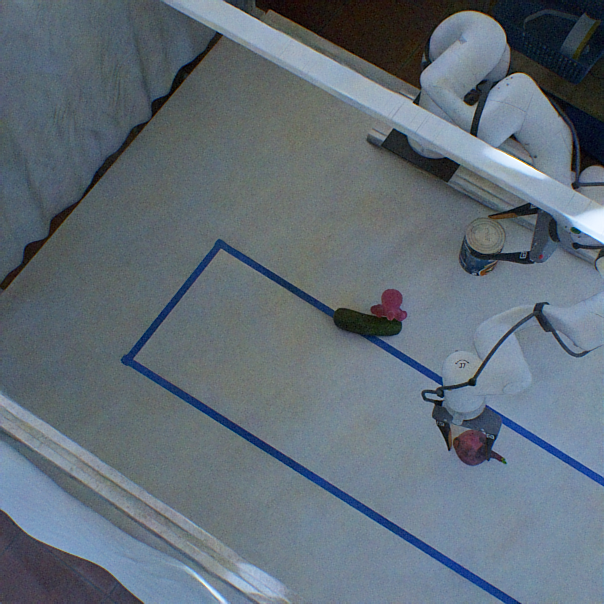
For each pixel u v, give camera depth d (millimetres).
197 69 2600
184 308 2338
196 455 2201
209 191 2459
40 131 2162
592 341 1839
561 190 1271
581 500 2167
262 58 2615
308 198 2453
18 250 2350
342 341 2307
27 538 2868
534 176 1279
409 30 3573
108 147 2470
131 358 2288
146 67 2446
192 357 2290
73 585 2818
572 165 3359
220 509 2155
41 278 2366
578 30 3071
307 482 2179
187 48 2560
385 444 2213
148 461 2195
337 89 1330
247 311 2335
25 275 2368
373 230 2420
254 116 2545
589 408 2248
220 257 2389
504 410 2245
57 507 1459
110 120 2399
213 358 2290
